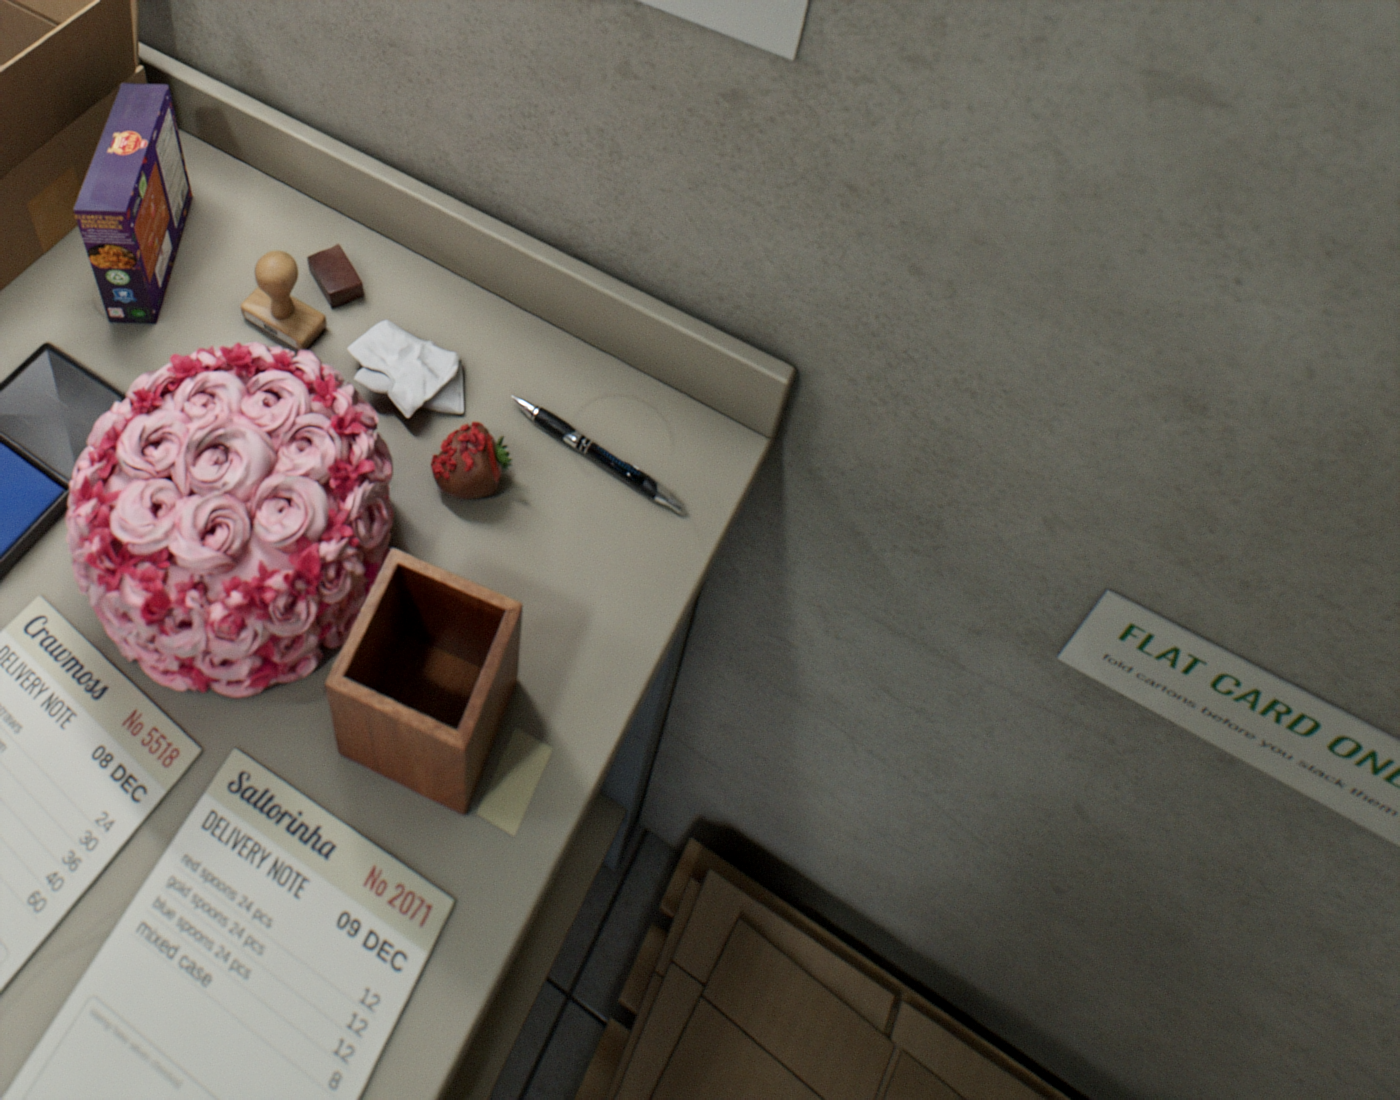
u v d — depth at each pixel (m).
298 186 1.018
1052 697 0.865
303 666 0.722
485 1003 0.611
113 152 0.879
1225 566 0.704
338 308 0.932
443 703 0.708
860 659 0.979
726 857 1.364
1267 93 0.536
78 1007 0.606
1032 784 0.941
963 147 0.643
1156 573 0.739
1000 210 0.652
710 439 0.848
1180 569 0.726
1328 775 0.749
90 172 0.864
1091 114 0.590
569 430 0.840
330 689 0.633
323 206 1.011
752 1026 1.142
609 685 0.725
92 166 0.869
